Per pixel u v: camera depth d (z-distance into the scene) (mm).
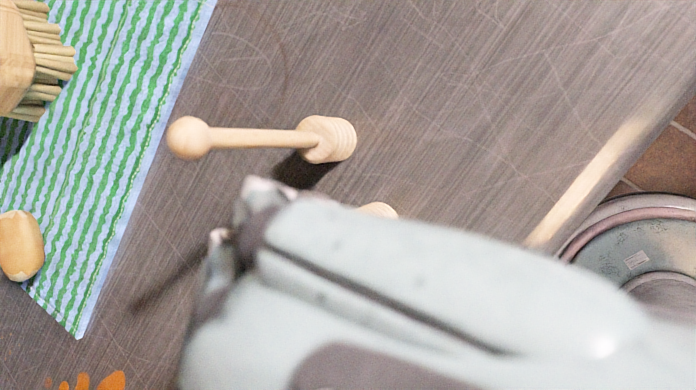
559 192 203
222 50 259
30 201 324
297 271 56
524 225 210
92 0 285
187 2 259
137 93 278
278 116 250
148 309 299
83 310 315
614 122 193
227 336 58
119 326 310
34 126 315
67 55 289
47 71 282
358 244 54
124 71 281
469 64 212
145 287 298
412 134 225
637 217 870
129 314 305
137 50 276
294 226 58
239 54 256
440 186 222
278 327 55
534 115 204
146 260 295
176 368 295
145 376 305
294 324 55
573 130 199
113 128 289
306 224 57
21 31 267
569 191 202
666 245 835
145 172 286
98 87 290
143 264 296
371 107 231
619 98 191
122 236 301
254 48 252
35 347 344
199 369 60
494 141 211
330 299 53
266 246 58
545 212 206
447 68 215
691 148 933
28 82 269
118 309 309
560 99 199
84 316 315
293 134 193
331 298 53
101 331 317
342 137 223
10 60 257
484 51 209
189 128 138
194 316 66
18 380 356
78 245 311
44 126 311
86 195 303
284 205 67
